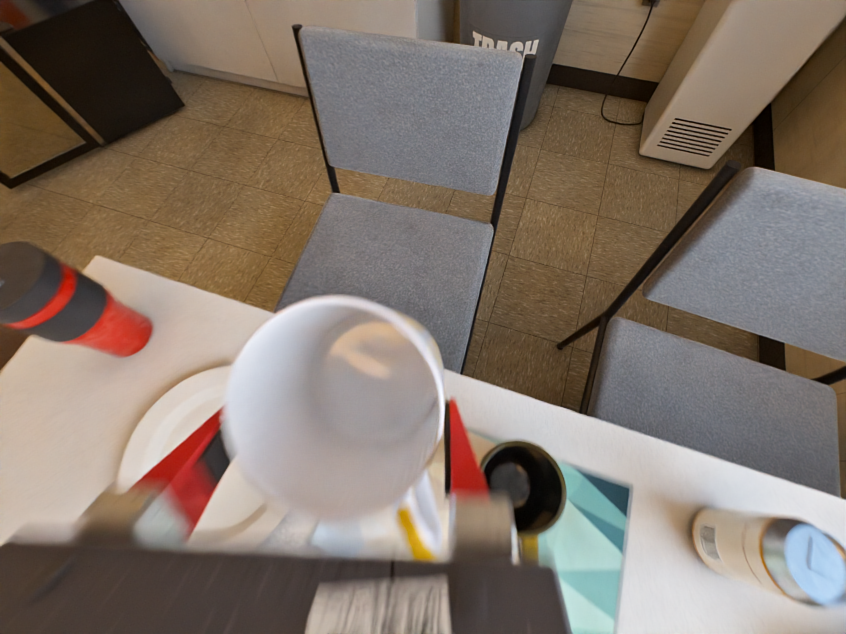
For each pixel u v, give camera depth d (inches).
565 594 14.94
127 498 3.89
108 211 62.12
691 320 50.70
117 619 2.76
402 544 15.85
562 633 2.68
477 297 33.07
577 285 53.49
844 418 35.17
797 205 19.29
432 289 32.81
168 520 4.15
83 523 3.69
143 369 19.63
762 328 26.30
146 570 3.06
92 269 22.40
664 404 28.07
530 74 25.27
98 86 61.56
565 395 47.02
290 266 56.37
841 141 45.30
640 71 64.88
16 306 13.83
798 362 42.14
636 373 29.13
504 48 52.08
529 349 49.70
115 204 62.71
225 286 55.27
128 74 63.01
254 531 15.87
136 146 68.47
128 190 63.95
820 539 11.65
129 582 2.98
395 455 6.85
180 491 4.39
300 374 7.47
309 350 7.60
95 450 17.96
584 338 50.10
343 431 8.01
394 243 34.98
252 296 54.41
